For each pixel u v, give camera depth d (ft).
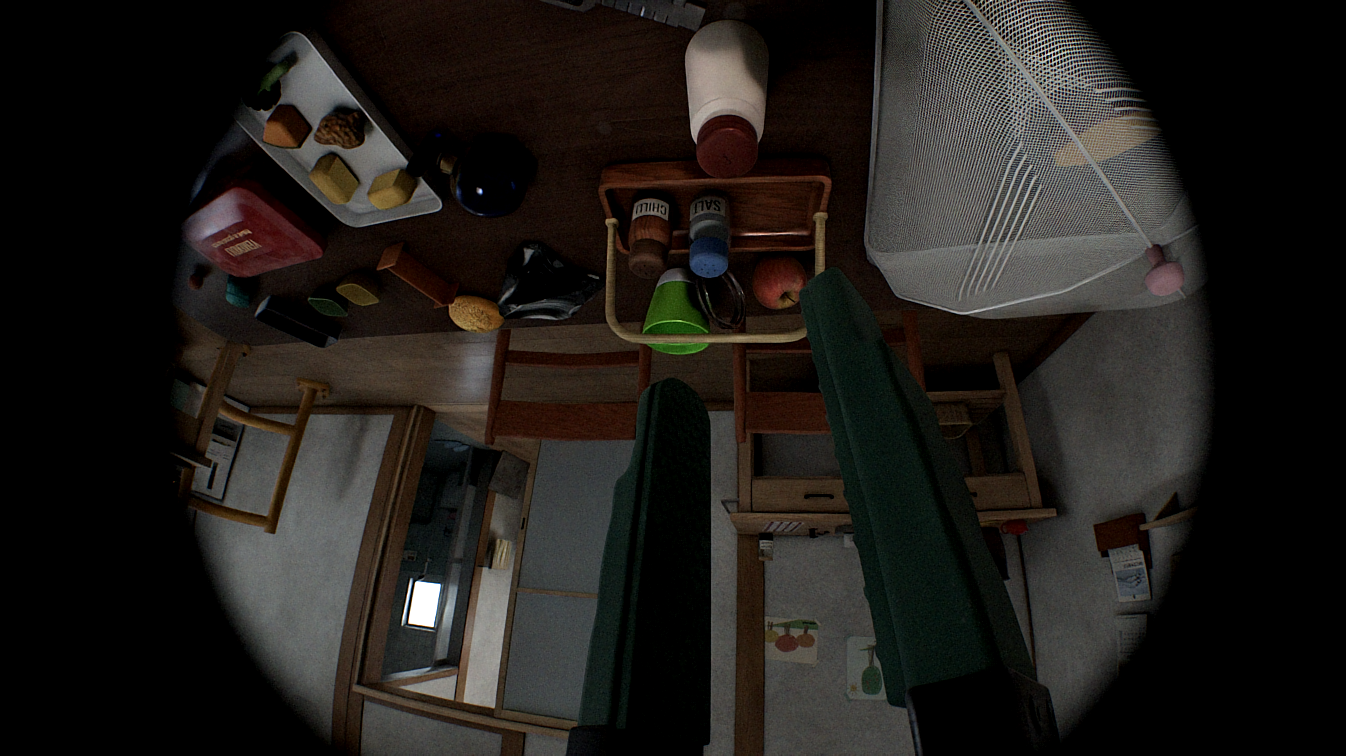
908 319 3.204
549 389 9.757
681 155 1.335
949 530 0.199
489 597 14.033
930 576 0.193
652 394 0.466
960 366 7.959
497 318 2.093
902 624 0.189
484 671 13.375
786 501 6.930
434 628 16.850
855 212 1.508
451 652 12.353
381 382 9.841
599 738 0.259
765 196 1.436
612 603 0.329
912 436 0.239
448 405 11.007
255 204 1.287
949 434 8.044
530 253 1.722
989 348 7.312
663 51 1.051
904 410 0.251
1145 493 4.770
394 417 11.126
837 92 1.125
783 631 7.933
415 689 10.432
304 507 10.511
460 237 1.696
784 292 1.629
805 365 8.189
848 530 6.852
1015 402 6.976
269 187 1.312
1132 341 5.046
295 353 8.621
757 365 8.270
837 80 1.095
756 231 1.575
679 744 0.288
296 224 1.408
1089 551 5.834
